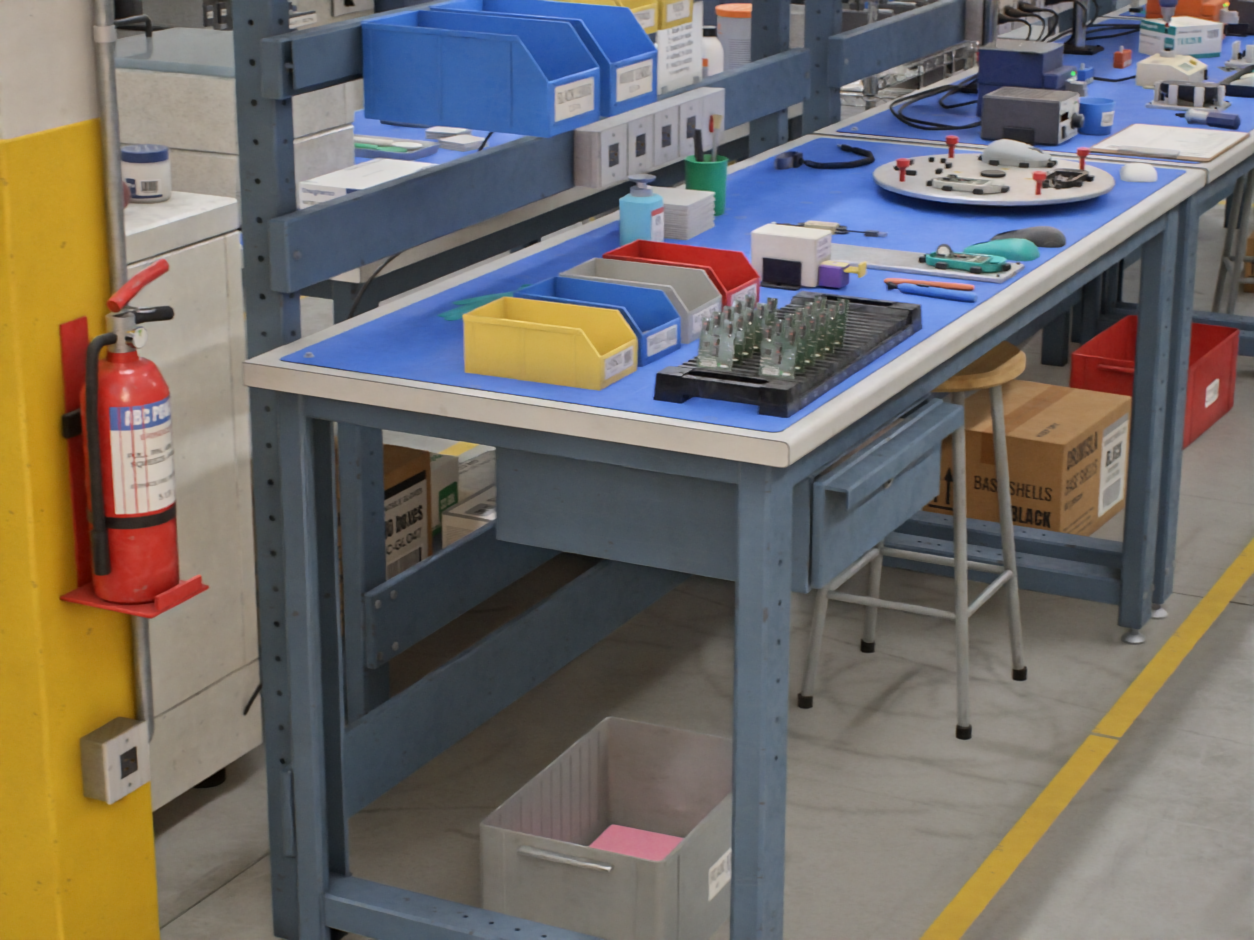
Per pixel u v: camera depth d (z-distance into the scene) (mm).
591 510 3245
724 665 4582
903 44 5091
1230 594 4932
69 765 3222
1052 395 5359
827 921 3655
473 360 3175
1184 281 4588
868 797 4053
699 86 4268
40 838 3225
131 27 6812
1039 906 3700
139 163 3789
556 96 3209
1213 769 4157
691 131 4158
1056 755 4209
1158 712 4382
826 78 4866
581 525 3258
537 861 3474
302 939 3496
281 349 3298
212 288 3824
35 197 3009
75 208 3078
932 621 4793
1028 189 4129
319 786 3413
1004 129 4688
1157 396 4525
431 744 3763
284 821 3453
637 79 3405
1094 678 4527
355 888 3480
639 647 4664
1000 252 3793
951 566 4505
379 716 3616
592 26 3480
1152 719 4353
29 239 3010
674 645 4674
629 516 3221
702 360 3110
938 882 3772
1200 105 5028
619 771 3878
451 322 3426
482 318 3152
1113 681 4514
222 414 3893
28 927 3280
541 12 3510
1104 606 4871
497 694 3928
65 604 3169
